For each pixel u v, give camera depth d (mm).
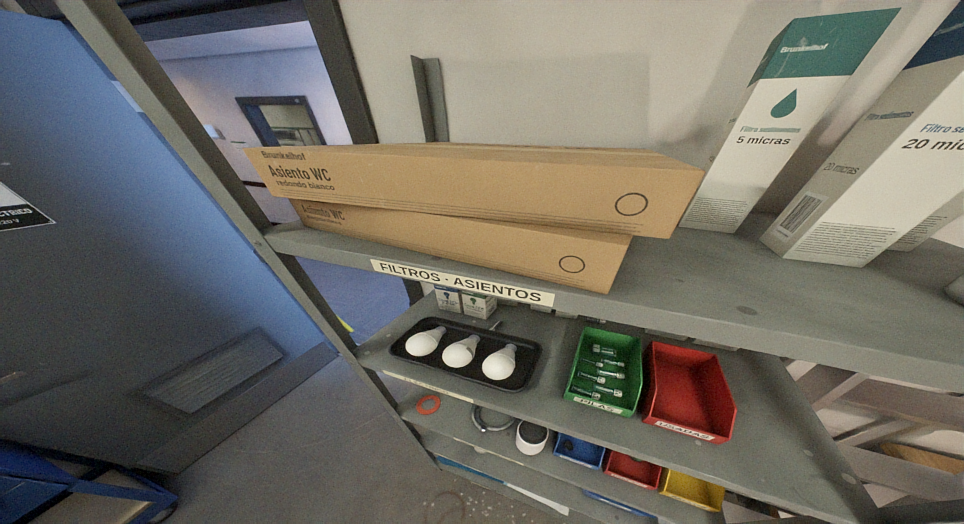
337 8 486
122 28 216
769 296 221
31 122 714
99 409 974
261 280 1333
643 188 176
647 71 413
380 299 2623
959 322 194
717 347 586
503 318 666
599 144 501
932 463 692
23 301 779
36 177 742
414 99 556
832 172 261
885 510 330
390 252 285
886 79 345
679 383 497
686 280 243
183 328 1119
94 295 890
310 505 1173
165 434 1169
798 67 253
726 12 351
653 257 288
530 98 487
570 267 214
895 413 478
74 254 832
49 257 796
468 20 442
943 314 203
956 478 564
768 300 215
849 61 239
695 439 408
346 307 2492
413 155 215
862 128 243
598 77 437
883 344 171
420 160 209
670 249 310
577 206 198
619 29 393
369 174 233
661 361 544
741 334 191
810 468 375
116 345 966
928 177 217
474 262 259
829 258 279
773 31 349
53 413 886
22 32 671
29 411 843
